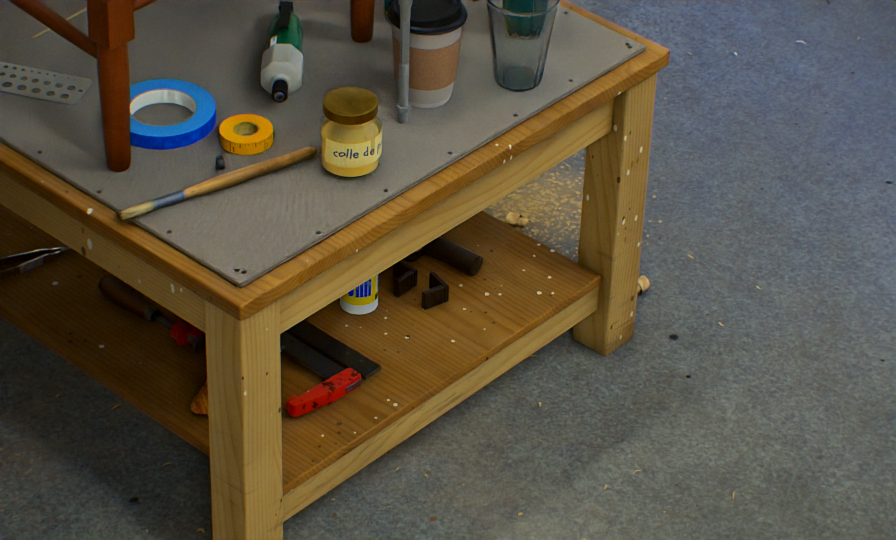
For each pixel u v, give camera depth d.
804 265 3.541
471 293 3.252
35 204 2.945
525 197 3.658
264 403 2.812
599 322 3.338
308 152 2.888
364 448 3.043
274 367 2.796
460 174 2.896
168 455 3.178
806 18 4.089
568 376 3.327
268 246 2.762
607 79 3.069
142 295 3.230
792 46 4.018
